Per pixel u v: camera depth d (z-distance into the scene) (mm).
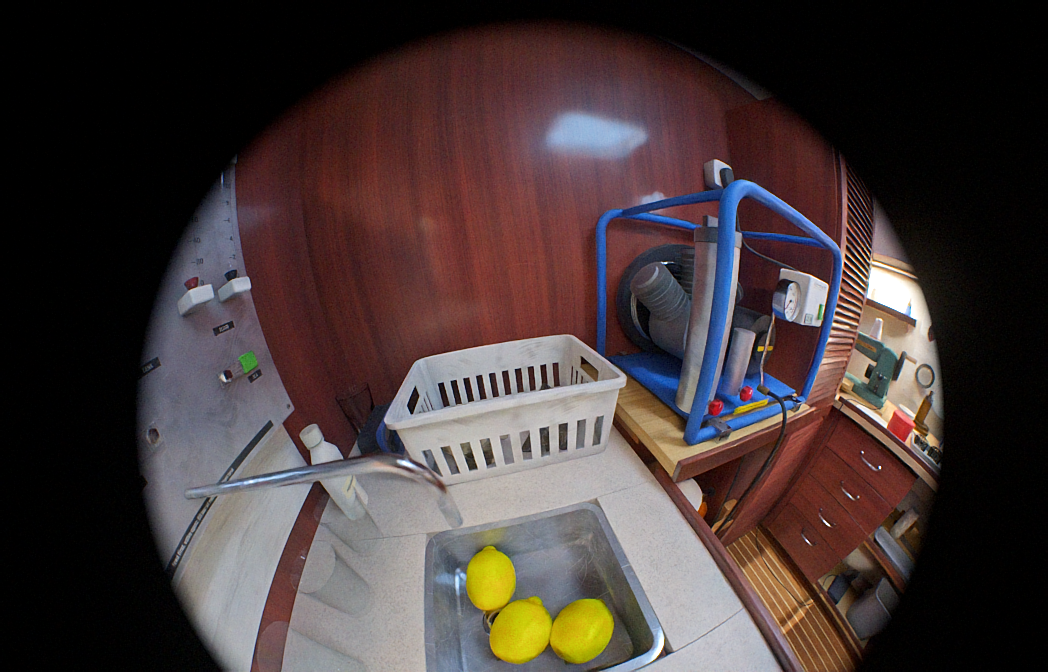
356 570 271
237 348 155
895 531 337
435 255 441
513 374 584
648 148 367
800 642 497
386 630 208
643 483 387
